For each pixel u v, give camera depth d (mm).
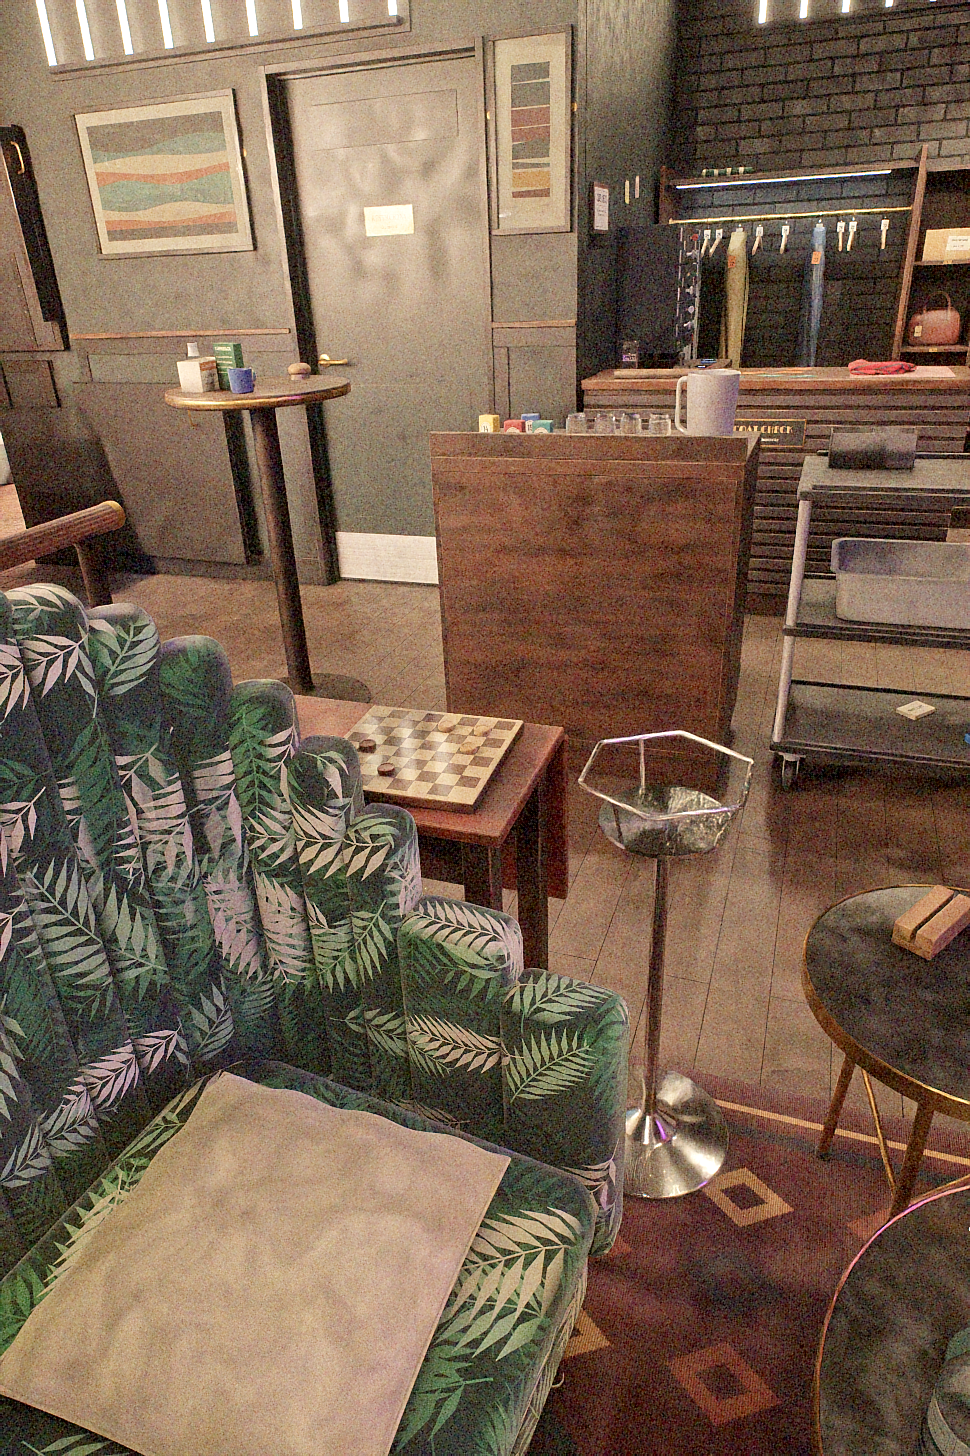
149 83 3658
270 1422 720
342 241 3753
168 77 3622
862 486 2088
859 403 3310
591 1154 1055
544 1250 925
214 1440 719
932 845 2275
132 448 4362
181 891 1030
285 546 2904
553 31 3099
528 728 1345
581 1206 977
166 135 3713
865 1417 787
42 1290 907
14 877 907
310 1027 1153
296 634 3034
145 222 3905
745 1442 1144
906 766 2335
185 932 1053
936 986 1118
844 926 1225
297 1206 864
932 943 1146
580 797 2551
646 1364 1230
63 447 4576
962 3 4172
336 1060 1178
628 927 2045
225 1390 735
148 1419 741
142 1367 754
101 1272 822
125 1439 752
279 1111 978
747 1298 1302
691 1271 1340
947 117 4407
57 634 863
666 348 4065
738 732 2859
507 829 1124
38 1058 970
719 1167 1482
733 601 2284
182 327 4069
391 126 3499
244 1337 758
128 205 3898
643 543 2299
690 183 4489
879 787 2531
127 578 4646
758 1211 1420
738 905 2097
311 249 3811
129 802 968
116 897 992
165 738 956
